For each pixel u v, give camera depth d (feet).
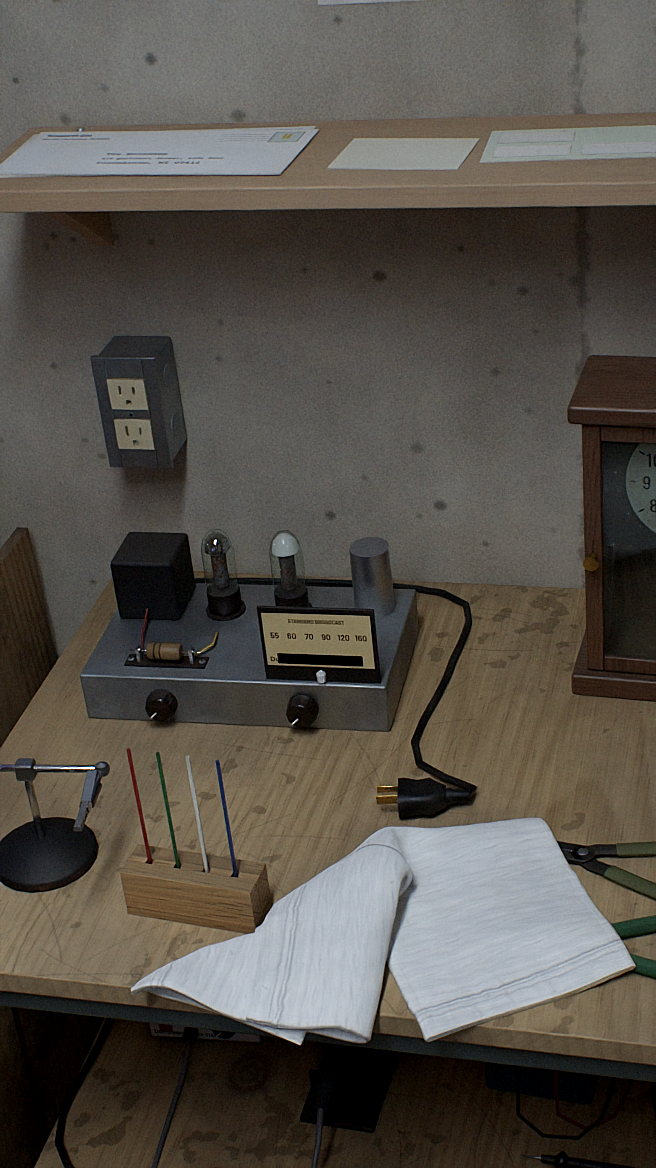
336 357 4.965
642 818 4.230
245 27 4.527
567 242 4.621
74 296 5.068
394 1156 4.910
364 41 4.471
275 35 4.519
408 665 4.871
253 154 4.384
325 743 4.616
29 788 4.199
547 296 4.714
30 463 5.417
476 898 3.998
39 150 4.591
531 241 4.643
